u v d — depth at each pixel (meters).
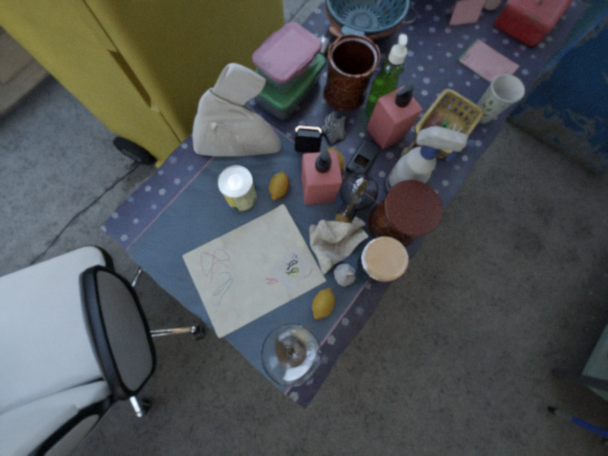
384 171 0.812
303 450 1.312
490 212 1.591
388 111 0.713
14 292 0.959
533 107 1.581
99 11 0.618
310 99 0.865
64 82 1.122
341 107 0.846
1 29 1.433
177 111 0.934
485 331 1.442
